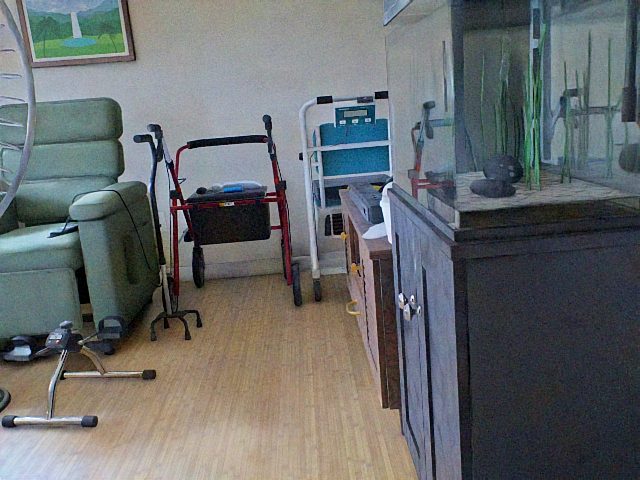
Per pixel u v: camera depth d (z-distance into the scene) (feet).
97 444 6.103
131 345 8.688
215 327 9.123
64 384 7.580
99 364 7.465
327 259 11.817
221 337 8.696
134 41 10.899
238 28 10.916
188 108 11.171
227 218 9.960
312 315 9.286
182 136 11.271
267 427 6.137
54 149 9.776
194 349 8.338
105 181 9.859
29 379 7.826
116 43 10.837
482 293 3.026
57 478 5.584
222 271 11.790
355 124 9.188
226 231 10.014
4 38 10.815
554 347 3.100
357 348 7.904
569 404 3.168
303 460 5.517
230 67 11.049
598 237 2.971
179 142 11.292
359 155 9.617
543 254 2.996
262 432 6.051
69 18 10.724
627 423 3.202
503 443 3.201
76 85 11.019
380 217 6.205
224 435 6.057
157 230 8.665
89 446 6.080
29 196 9.795
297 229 11.713
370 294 5.808
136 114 11.160
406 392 5.184
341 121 9.110
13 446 6.216
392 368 5.458
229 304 10.158
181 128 11.241
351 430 5.949
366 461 5.422
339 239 11.784
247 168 11.436
